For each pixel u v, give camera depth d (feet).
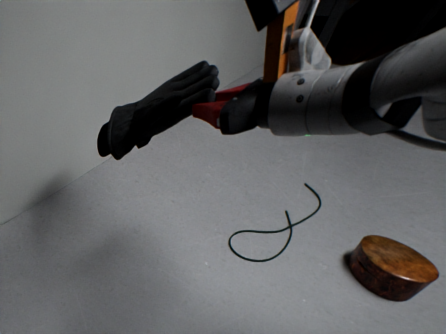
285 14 1.741
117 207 3.595
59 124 3.416
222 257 3.132
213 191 3.652
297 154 3.934
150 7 3.463
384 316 2.721
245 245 3.199
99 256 3.219
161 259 3.157
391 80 1.525
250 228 3.318
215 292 2.919
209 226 3.363
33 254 3.279
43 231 3.452
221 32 4.318
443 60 1.443
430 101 1.503
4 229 3.498
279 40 1.794
